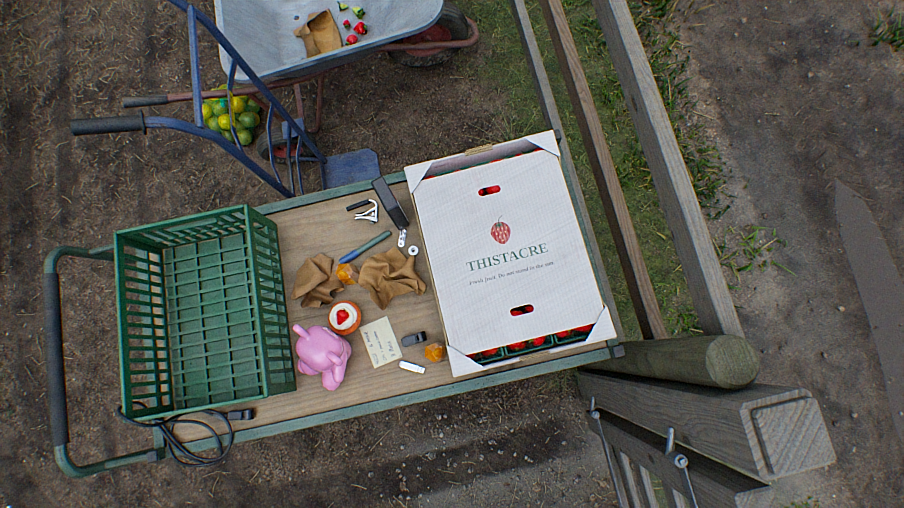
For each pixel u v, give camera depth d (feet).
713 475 2.778
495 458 6.236
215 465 6.441
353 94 7.391
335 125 7.306
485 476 6.199
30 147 7.617
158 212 7.227
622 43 3.328
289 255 3.847
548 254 3.326
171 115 7.538
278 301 3.602
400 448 6.328
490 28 7.460
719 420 2.516
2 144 7.657
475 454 6.261
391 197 3.310
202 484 6.410
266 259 3.843
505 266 3.329
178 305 3.811
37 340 6.941
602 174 4.398
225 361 3.704
